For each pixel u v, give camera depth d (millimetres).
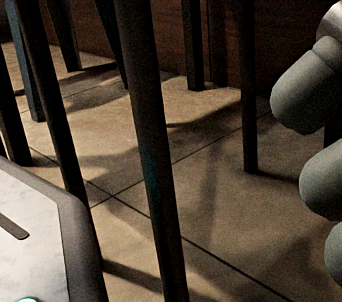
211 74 1403
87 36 1845
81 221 363
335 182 96
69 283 296
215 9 1284
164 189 419
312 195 100
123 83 1419
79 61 1640
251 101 820
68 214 369
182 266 477
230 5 1239
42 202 387
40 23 519
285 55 1169
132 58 357
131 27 342
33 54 527
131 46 351
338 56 101
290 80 107
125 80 1420
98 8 1303
